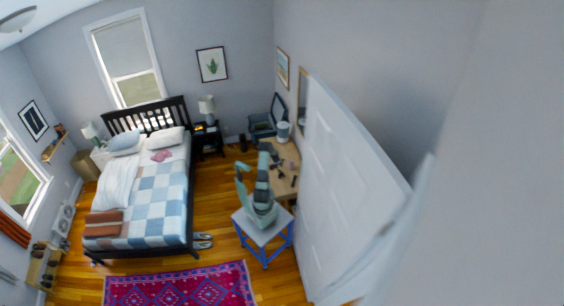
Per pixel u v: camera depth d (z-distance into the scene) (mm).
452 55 481
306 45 1676
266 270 2105
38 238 1694
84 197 2790
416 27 590
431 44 550
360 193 668
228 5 2307
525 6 98
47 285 1433
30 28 1164
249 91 3219
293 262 2167
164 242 1891
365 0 812
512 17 136
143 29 2201
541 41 73
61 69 2076
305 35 1645
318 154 1056
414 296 144
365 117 1071
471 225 123
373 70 916
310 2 1387
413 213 322
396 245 282
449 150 326
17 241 1281
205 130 3149
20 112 1678
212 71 2849
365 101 1041
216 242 2369
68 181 2645
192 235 2218
